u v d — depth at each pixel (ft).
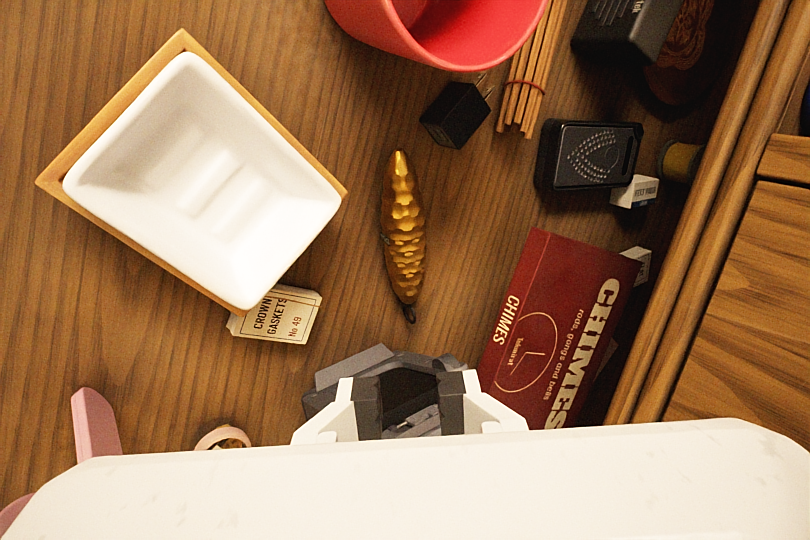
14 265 0.887
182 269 0.875
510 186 1.434
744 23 1.711
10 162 0.840
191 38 0.814
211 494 0.434
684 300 0.950
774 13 0.871
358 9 0.855
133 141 0.823
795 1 0.846
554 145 1.389
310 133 1.088
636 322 1.930
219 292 0.923
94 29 0.842
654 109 1.658
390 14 0.764
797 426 0.799
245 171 0.969
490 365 1.338
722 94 1.749
